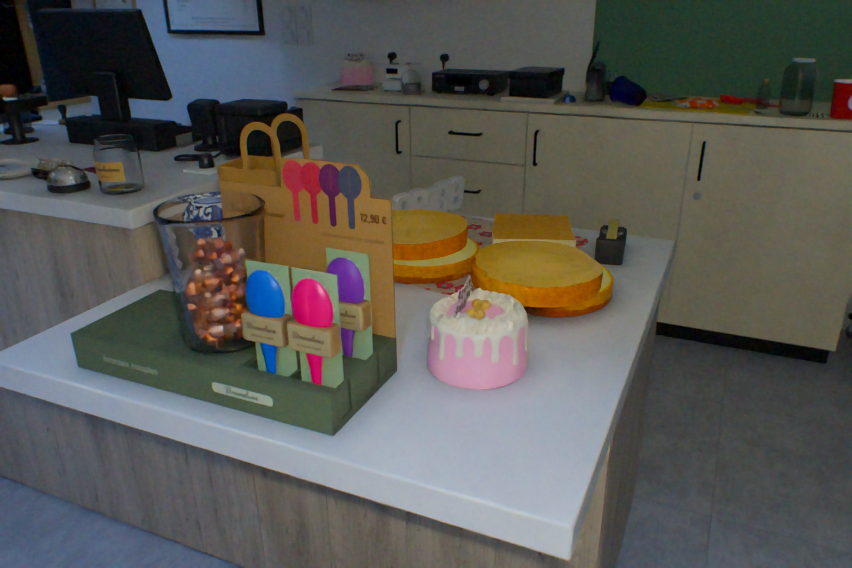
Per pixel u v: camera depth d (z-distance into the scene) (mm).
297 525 1528
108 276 1486
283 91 3538
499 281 1210
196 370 978
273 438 912
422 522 1367
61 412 1749
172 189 1489
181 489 1657
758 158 2368
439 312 1040
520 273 1240
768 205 2408
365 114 2922
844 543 1742
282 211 1046
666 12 2679
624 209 2619
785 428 2202
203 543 1701
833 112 2257
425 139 2851
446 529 1347
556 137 2626
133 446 1674
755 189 2407
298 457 897
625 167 2561
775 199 2392
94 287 1519
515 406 979
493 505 792
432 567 1401
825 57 2520
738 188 2428
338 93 2927
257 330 933
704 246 2547
